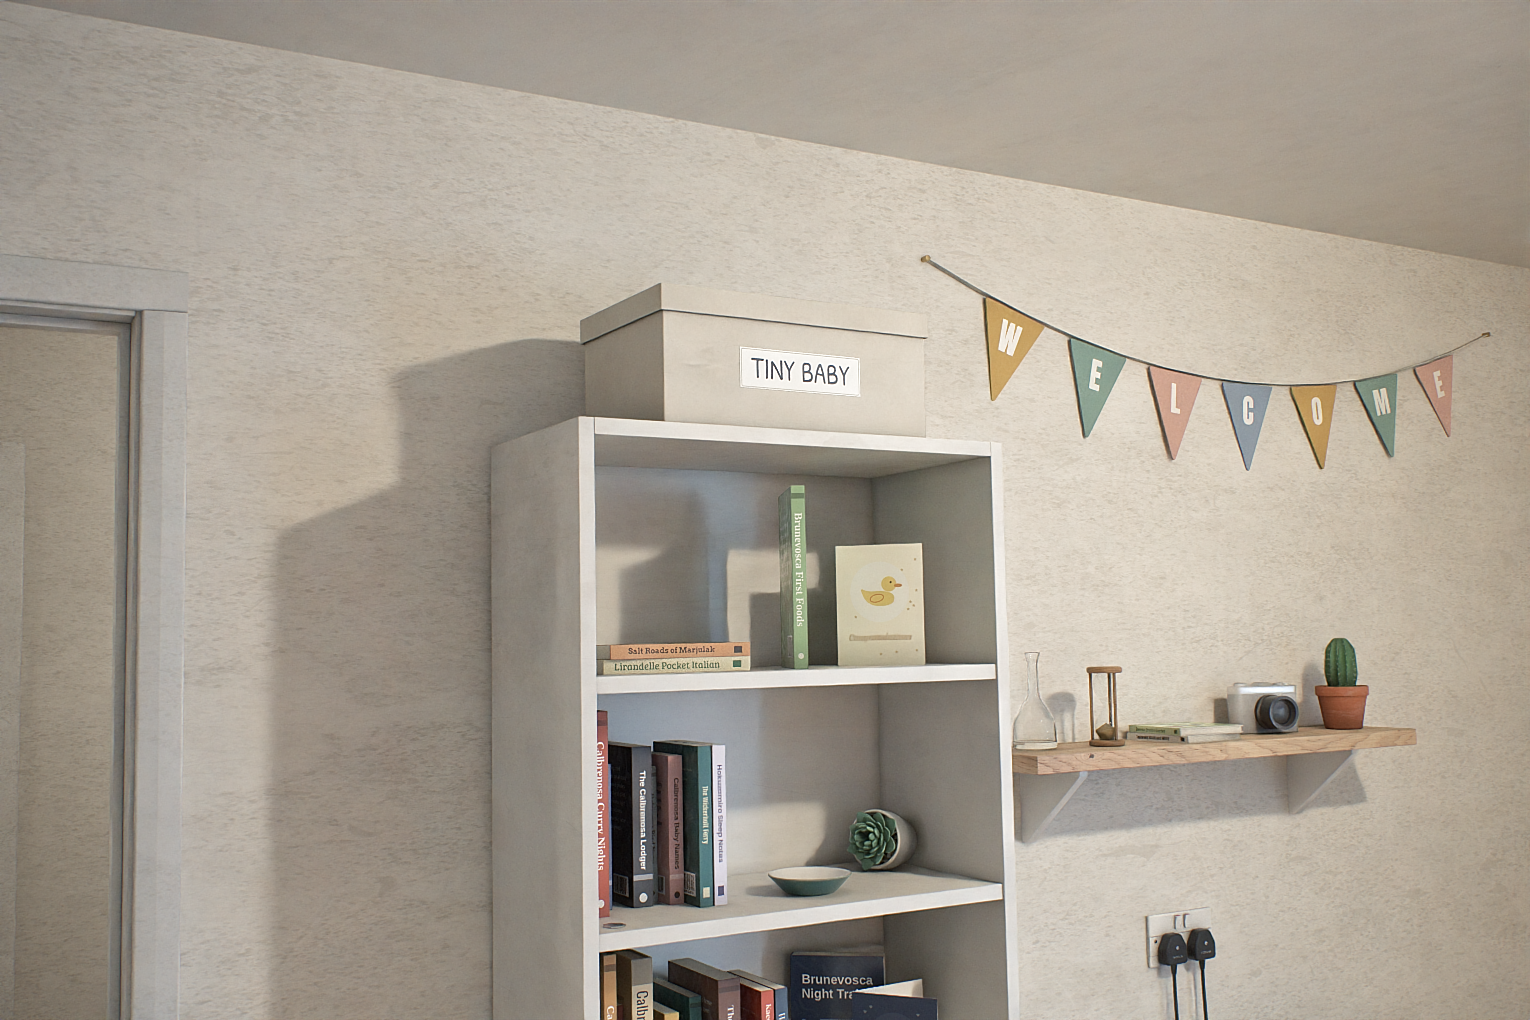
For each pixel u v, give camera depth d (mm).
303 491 1876
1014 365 2464
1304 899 2713
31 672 3225
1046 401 2500
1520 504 3130
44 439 3274
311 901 1841
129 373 1826
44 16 1769
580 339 2003
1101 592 2528
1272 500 2755
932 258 2404
